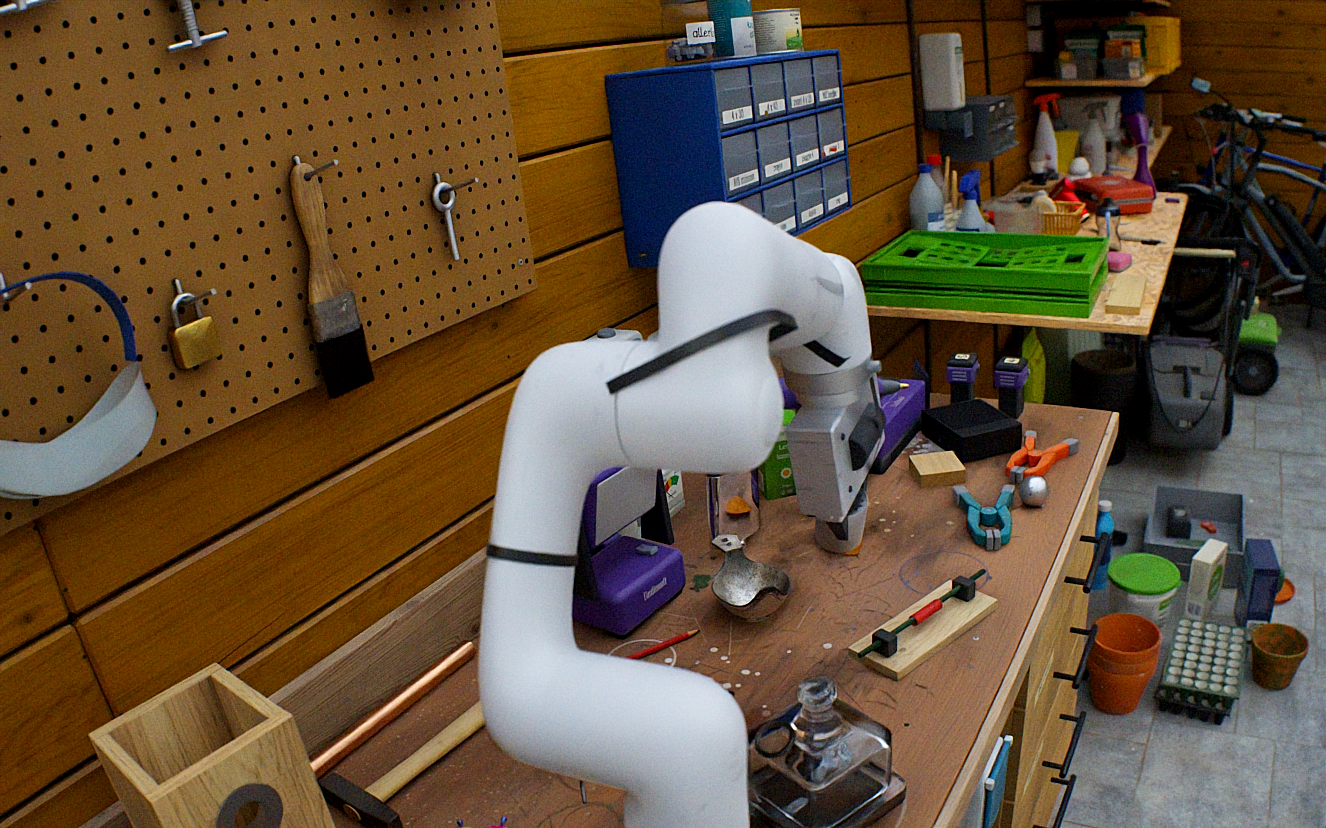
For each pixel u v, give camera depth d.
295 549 0.944
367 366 0.943
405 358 1.045
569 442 0.605
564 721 0.568
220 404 0.829
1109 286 1.995
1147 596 2.292
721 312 0.559
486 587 0.609
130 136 0.721
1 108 0.625
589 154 1.273
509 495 0.607
